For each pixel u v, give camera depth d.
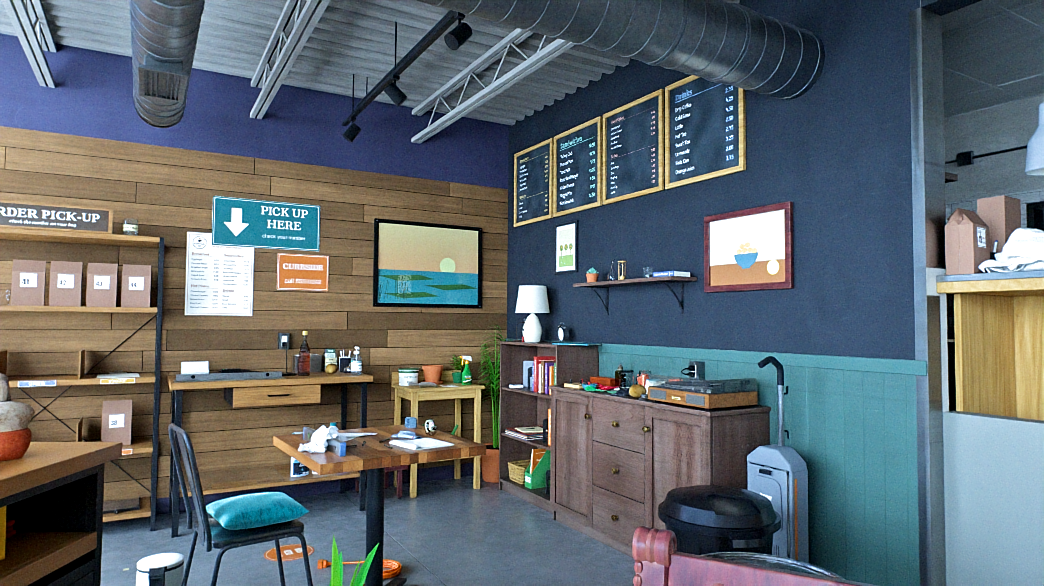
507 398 4.972
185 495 2.645
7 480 1.433
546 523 4.113
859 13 2.879
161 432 4.274
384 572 3.204
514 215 5.495
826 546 2.943
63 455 1.670
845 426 2.880
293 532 2.563
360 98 5.023
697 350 3.651
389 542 3.739
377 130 5.083
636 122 4.166
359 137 5.009
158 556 2.723
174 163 4.366
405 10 3.553
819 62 3.001
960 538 2.557
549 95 4.869
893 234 2.719
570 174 4.804
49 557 1.599
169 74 2.874
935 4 2.624
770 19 2.885
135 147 4.255
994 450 2.464
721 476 3.048
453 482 5.141
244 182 4.582
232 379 3.975
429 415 5.218
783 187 3.198
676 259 3.830
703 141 3.656
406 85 4.759
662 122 3.946
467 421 5.384
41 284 3.798
